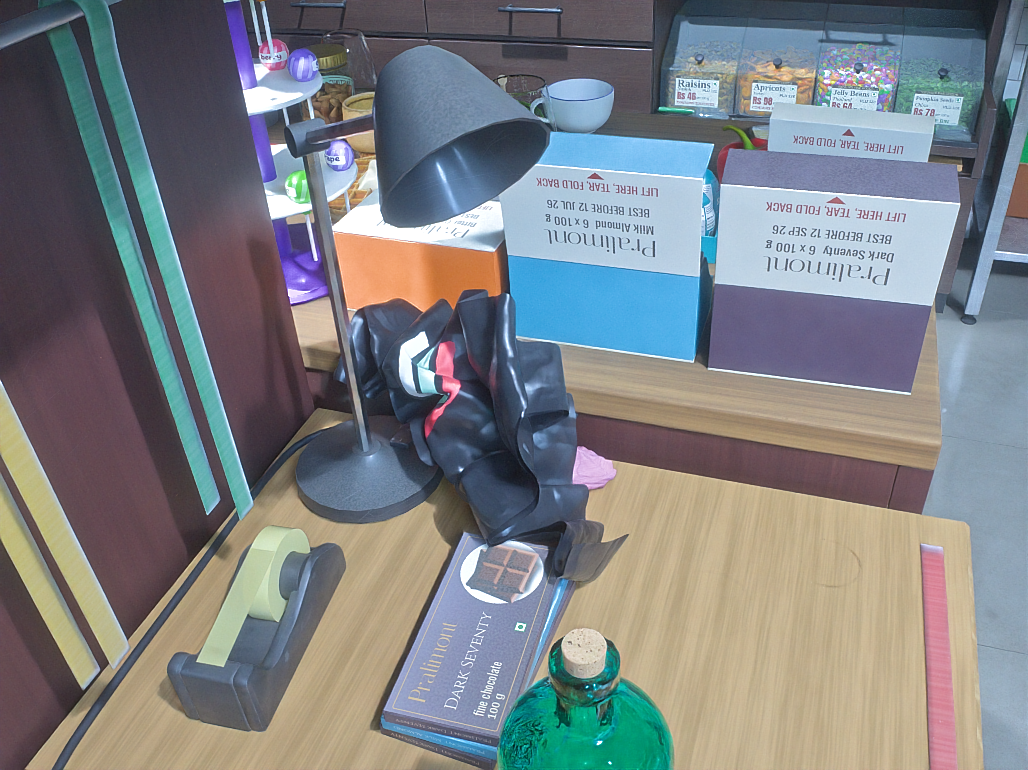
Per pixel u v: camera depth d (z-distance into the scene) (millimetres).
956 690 582
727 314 760
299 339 875
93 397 597
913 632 621
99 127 489
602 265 780
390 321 775
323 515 740
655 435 794
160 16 601
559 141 749
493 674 573
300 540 657
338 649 638
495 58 2427
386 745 575
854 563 675
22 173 516
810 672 600
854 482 753
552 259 793
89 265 576
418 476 755
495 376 645
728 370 792
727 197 685
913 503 746
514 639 595
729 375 789
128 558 654
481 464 677
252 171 727
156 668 632
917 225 656
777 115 826
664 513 729
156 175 622
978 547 1795
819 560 679
